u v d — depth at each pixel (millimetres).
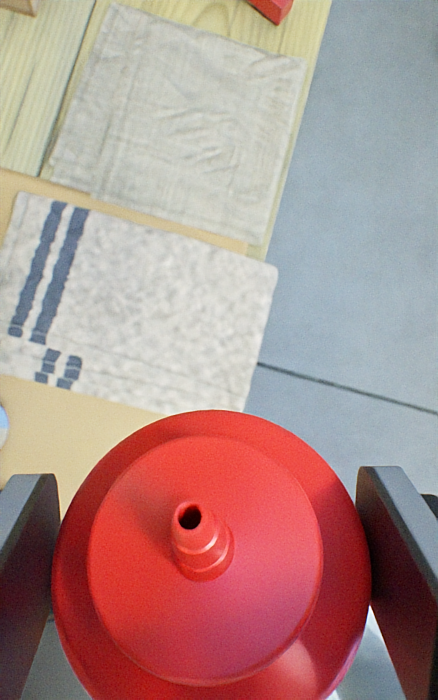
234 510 91
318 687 89
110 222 546
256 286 545
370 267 1484
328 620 93
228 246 565
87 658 93
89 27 586
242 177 572
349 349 1449
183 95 579
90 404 533
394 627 88
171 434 109
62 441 527
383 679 919
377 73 1562
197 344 535
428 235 1509
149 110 574
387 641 91
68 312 529
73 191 560
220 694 89
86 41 583
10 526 87
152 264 542
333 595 94
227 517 91
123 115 571
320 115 1531
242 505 91
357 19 1579
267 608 84
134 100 574
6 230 549
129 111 572
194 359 533
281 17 586
